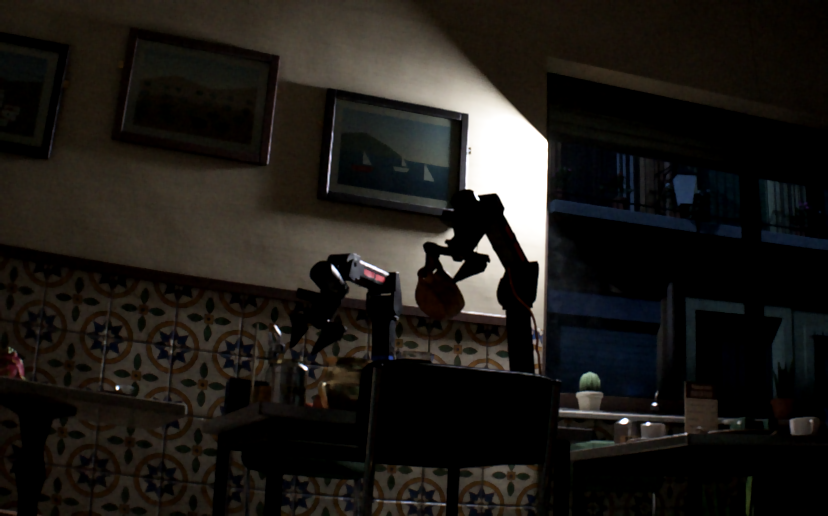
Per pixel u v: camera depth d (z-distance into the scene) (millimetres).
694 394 2877
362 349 3182
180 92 3240
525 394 1803
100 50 3197
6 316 2809
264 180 3256
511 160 3609
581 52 3877
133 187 3090
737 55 4165
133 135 3123
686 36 4097
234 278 3111
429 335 3279
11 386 1837
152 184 3116
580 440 2064
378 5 3627
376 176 3391
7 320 2807
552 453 1777
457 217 2337
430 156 3488
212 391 2965
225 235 3148
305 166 3324
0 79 3029
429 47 3644
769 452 2255
